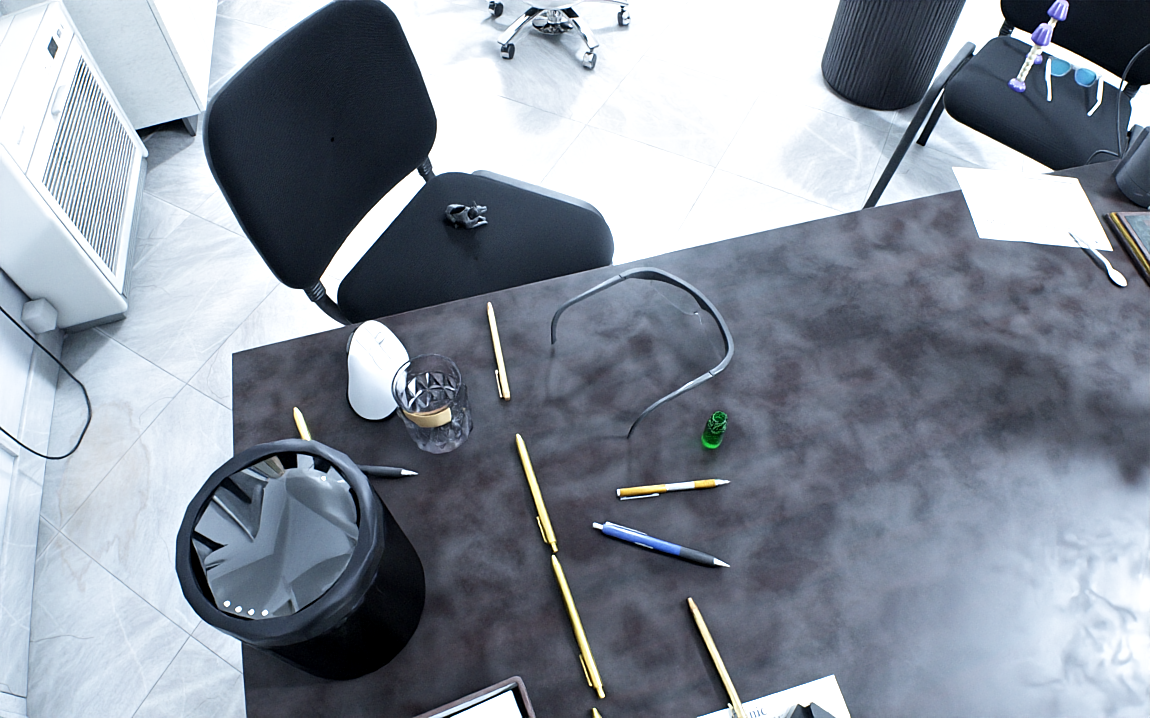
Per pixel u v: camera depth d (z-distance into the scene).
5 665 1.201
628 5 2.432
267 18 2.576
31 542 1.396
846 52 2.122
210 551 0.464
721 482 0.685
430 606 0.627
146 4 1.781
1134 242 0.861
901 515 0.671
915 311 0.810
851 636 0.608
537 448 0.714
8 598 1.270
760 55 2.386
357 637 0.505
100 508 1.466
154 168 2.093
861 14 2.001
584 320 0.805
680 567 0.645
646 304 0.818
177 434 1.570
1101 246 0.873
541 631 0.614
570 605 0.618
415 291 1.181
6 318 1.503
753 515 0.673
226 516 0.479
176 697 1.253
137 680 1.268
